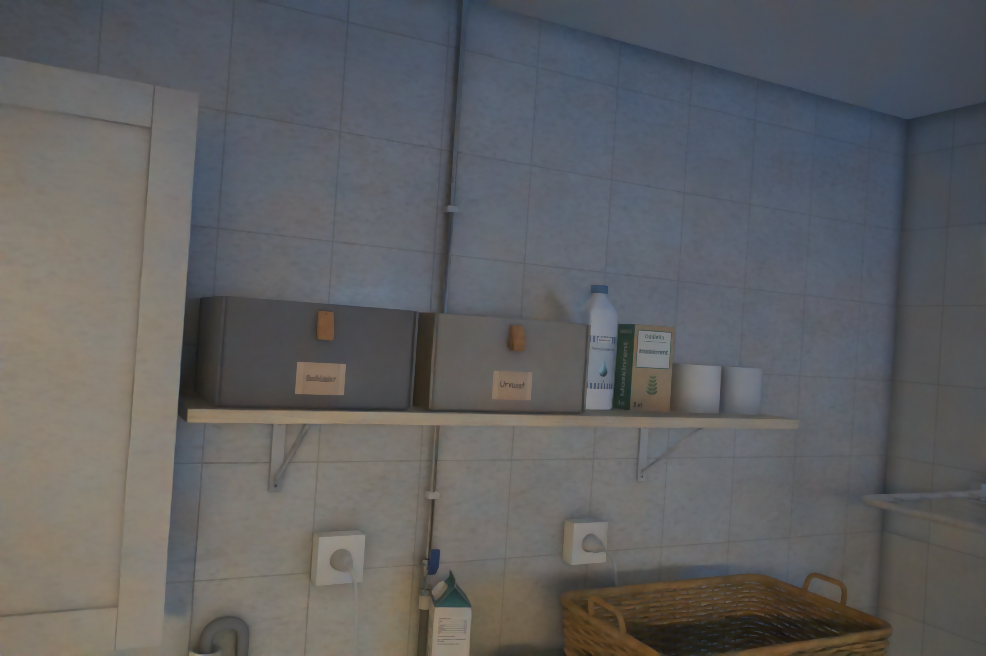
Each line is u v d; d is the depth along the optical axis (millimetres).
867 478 2159
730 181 1921
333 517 1503
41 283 997
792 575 2041
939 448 2063
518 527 1681
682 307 1864
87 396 1022
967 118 2052
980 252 2001
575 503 1743
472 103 1613
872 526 2172
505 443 1663
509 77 1649
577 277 1733
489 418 1351
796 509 2042
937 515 1548
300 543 1476
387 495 1549
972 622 1962
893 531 2161
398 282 1550
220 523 1412
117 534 1041
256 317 1196
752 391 1717
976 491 1881
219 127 1397
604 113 1755
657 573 1847
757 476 1980
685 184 1860
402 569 1567
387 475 1549
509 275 1659
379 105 1526
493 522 1654
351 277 1508
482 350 1365
